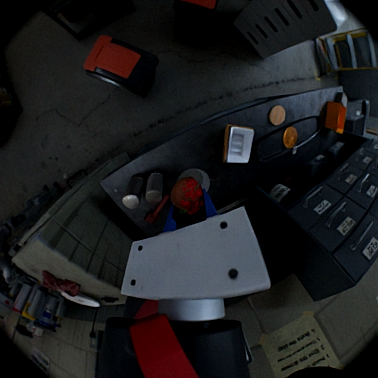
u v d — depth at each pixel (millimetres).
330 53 611
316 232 238
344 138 477
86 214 432
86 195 472
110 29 529
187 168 427
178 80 937
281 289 359
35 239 201
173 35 695
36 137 793
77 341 307
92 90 799
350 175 274
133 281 94
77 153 1037
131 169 390
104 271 378
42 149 879
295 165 519
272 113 370
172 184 445
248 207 560
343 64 732
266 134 415
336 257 165
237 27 673
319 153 519
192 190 159
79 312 499
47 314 289
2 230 367
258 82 1029
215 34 728
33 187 1019
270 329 257
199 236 100
